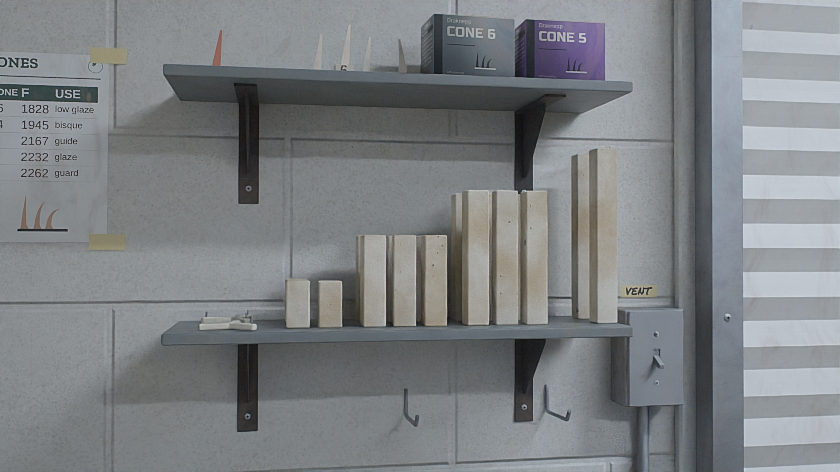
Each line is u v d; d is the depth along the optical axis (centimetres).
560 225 105.2
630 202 106.9
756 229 105.3
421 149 102.3
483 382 103.2
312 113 100.0
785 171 106.3
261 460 98.4
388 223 101.4
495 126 103.9
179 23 97.4
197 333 82.9
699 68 105.4
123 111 96.2
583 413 105.4
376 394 100.9
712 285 102.1
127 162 96.2
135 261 96.2
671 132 108.1
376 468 100.7
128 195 96.2
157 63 97.0
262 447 98.4
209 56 98.0
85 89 95.4
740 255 102.8
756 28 106.0
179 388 96.9
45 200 94.5
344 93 92.3
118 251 95.9
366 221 101.0
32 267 94.3
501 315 91.6
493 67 93.7
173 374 96.8
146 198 96.5
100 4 95.9
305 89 90.0
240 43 98.6
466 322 91.3
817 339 105.8
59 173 94.8
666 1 108.2
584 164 99.9
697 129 105.8
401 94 92.8
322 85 87.7
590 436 105.5
